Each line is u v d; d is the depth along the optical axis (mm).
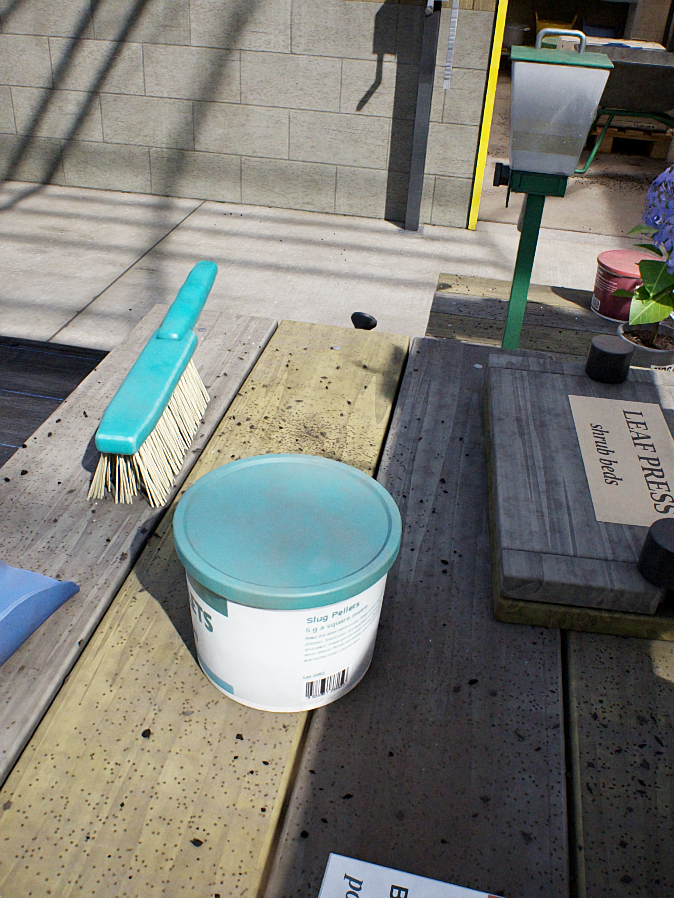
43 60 3719
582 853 366
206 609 400
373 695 436
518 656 464
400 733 416
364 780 392
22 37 3680
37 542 524
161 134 3803
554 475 548
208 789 384
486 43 3341
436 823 375
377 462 634
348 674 424
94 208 3758
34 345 2600
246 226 3644
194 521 409
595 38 5521
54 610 466
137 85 3702
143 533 535
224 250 3382
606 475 551
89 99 3777
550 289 1985
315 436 642
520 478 544
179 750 401
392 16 3353
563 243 3671
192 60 3598
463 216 3741
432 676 448
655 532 458
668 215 1363
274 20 3447
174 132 3786
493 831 373
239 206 3878
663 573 454
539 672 454
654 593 458
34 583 489
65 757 394
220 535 401
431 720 424
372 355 765
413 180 3568
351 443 639
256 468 450
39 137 3922
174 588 496
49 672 437
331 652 403
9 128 3925
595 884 354
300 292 3056
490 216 3943
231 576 377
